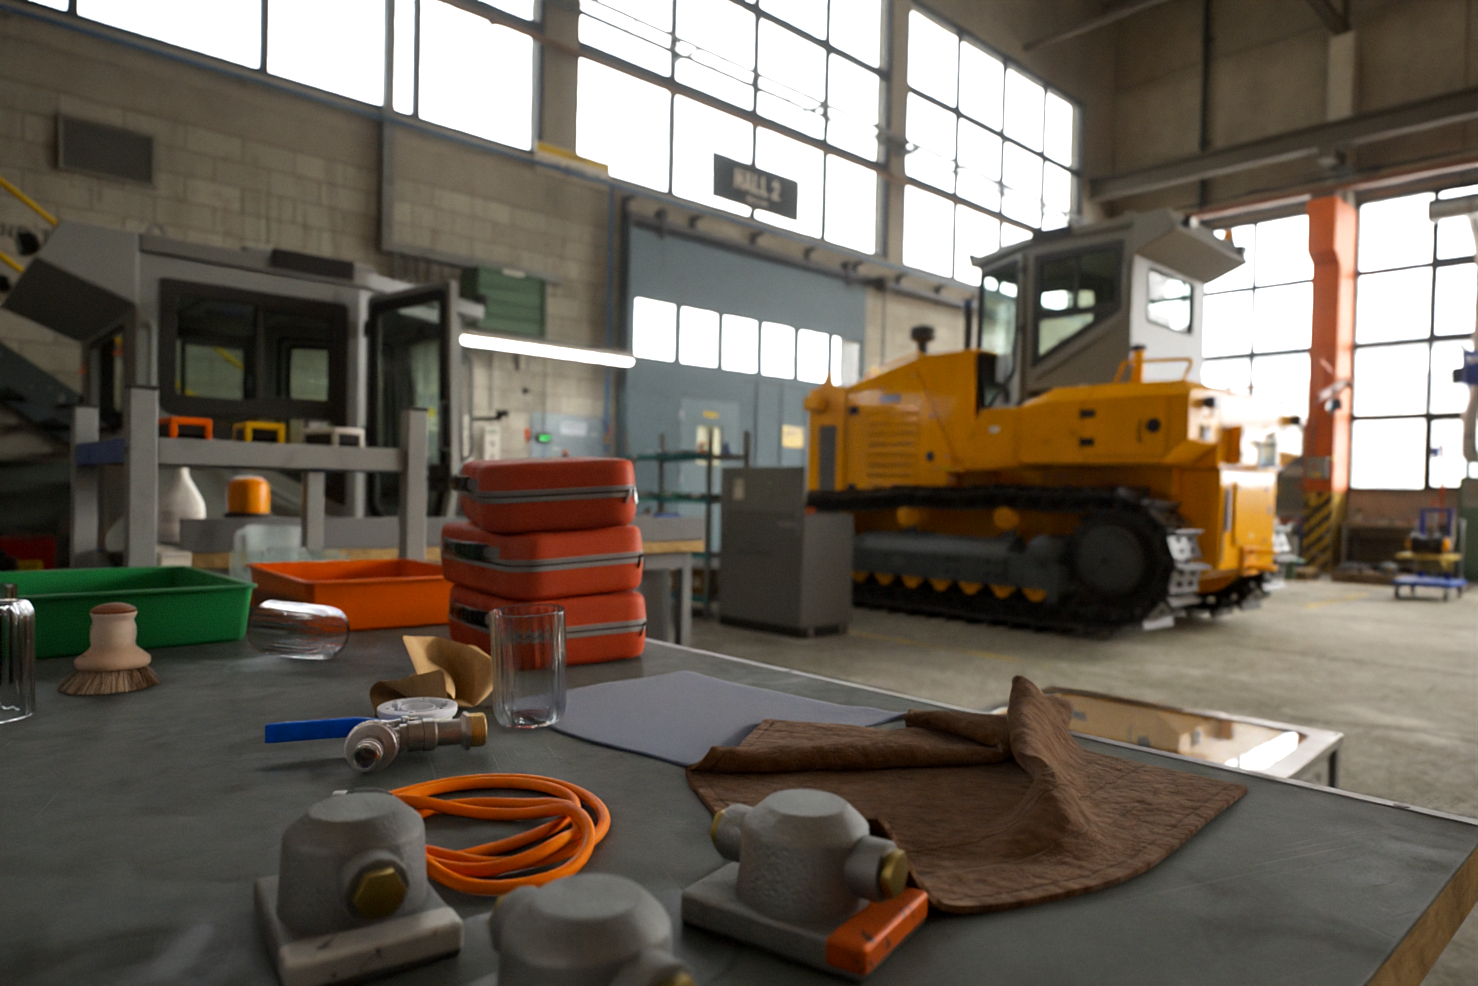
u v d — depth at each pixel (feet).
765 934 1.396
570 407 31.484
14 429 21.396
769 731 2.627
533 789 2.106
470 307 16.607
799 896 1.390
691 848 1.797
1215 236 24.693
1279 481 50.507
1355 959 1.418
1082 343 24.286
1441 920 1.694
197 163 23.756
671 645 4.121
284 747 2.416
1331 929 1.516
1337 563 47.317
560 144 30.940
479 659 2.925
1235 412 22.859
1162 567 21.806
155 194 23.152
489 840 1.814
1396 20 46.759
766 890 1.411
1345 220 46.628
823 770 2.273
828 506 30.213
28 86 21.396
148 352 12.420
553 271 30.893
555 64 30.728
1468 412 43.484
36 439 21.676
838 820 1.434
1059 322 53.585
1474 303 43.433
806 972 1.342
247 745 2.427
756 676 3.486
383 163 26.682
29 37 21.384
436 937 1.338
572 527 3.556
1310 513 47.192
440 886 1.602
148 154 23.003
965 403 27.521
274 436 5.642
